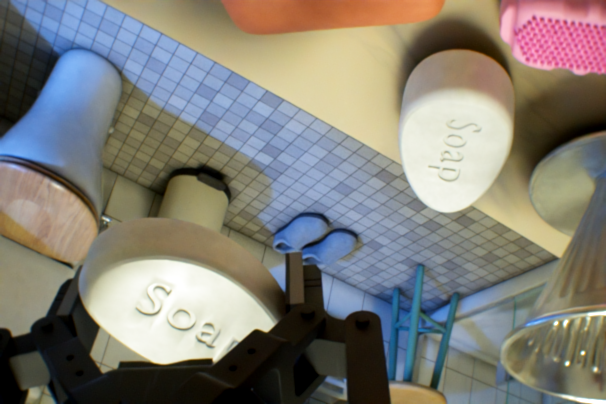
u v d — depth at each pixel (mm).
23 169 1447
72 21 1699
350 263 2500
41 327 223
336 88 331
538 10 236
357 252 2414
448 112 279
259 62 328
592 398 333
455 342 2762
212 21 311
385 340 2650
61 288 256
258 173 2124
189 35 323
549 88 294
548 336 331
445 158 315
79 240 1681
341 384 2399
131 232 242
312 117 1821
